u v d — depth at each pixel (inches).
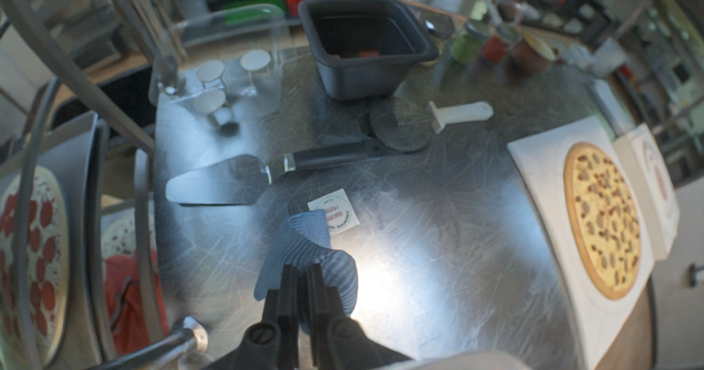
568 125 15.30
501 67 17.16
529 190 12.82
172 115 11.80
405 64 10.77
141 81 21.09
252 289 9.26
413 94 14.29
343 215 10.90
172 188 9.76
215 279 9.18
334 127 12.64
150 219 21.09
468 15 27.93
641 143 15.18
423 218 11.33
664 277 40.45
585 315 9.64
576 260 10.92
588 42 109.02
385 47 14.04
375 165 12.08
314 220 10.44
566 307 10.25
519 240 11.50
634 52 83.55
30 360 2.55
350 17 12.23
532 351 9.22
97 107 9.24
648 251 12.12
